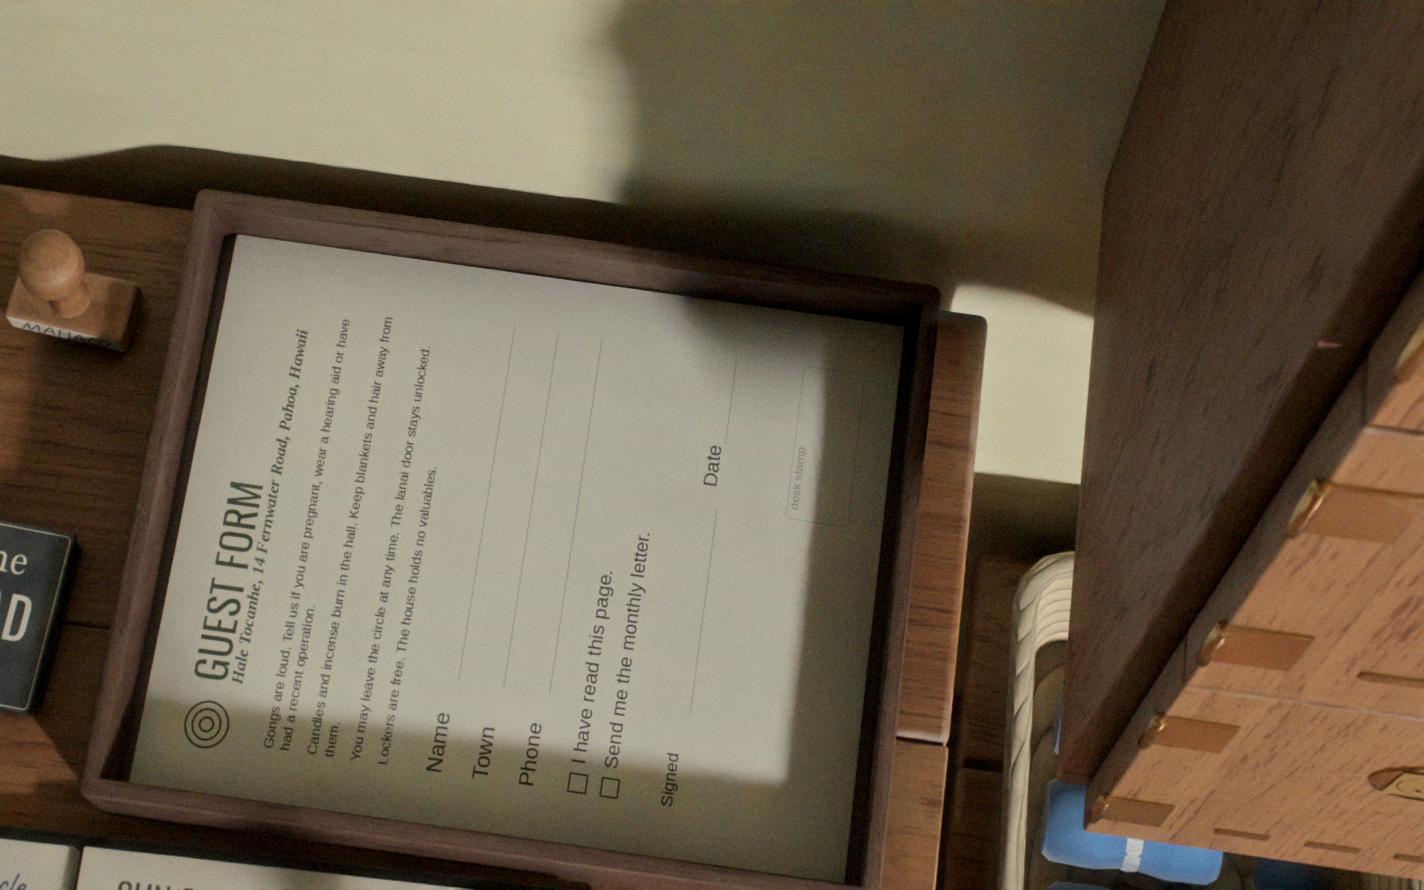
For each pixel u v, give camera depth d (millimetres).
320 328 1036
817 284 1016
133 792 955
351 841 966
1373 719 690
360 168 1043
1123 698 775
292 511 1013
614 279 1037
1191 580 659
